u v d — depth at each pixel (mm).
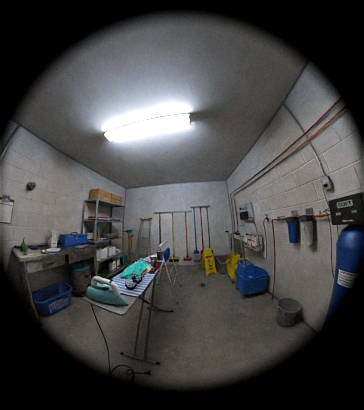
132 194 3350
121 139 1319
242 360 294
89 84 500
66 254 891
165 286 1689
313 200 616
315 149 518
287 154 872
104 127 1047
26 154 605
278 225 1118
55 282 846
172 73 587
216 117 1068
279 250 1057
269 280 1141
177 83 683
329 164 416
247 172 1857
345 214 230
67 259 928
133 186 3277
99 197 1841
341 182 334
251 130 1207
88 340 382
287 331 380
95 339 426
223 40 294
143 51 375
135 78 586
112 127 1080
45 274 739
